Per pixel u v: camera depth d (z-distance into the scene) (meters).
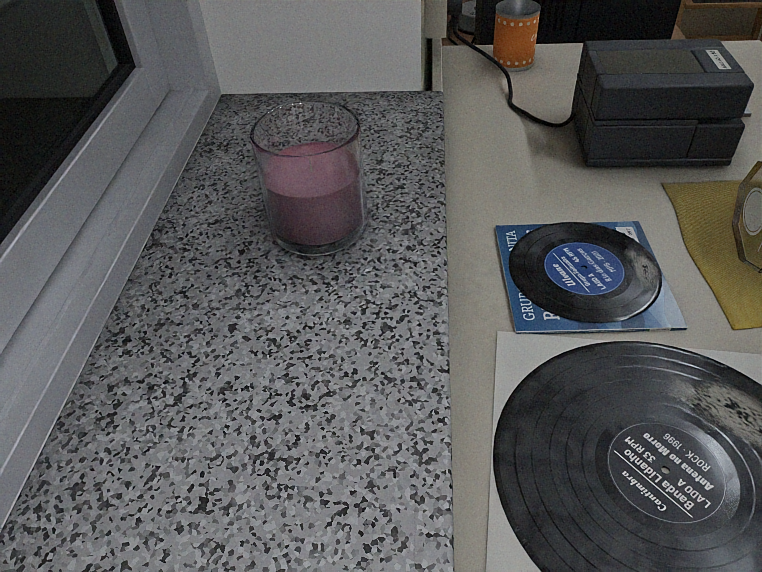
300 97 0.673
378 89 0.674
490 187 0.870
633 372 0.627
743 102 0.803
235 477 0.352
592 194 0.848
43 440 0.373
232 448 0.366
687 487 0.537
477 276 0.743
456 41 1.557
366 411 0.380
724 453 0.558
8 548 0.328
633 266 0.733
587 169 0.890
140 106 0.582
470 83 1.095
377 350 0.414
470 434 0.589
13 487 0.346
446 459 0.354
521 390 0.618
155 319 0.444
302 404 0.386
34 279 0.427
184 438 0.372
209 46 0.649
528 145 0.943
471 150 0.940
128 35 0.568
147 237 0.520
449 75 1.120
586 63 0.882
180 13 0.595
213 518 0.335
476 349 0.663
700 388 0.609
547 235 0.780
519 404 0.607
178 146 0.572
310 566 0.314
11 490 0.345
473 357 0.656
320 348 0.417
